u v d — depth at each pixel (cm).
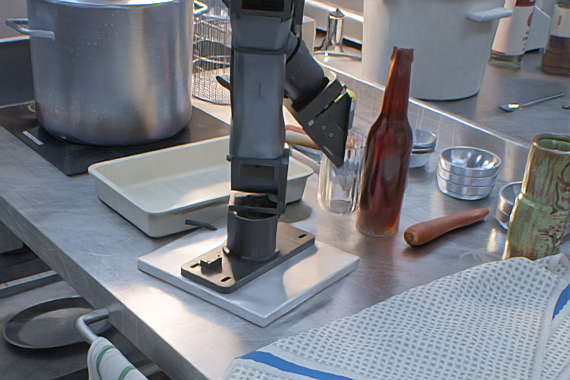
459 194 131.8
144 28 132.1
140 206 115.0
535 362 95.4
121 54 133.0
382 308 102.0
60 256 115.0
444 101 170.5
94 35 131.2
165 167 132.3
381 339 97.3
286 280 106.7
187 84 144.3
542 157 105.2
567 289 110.2
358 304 105.6
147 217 115.5
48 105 141.0
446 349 95.6
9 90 167.1
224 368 93.5
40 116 144.5
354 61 190.4
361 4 191.5
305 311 103.8
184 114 146.1
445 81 167.8
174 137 147.4
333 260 111.4
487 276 107.1
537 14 196.8
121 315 104.9
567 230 121.7
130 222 121.3
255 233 105.9
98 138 140.0
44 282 235.2
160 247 115.6
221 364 94.1
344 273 110.8
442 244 119.8
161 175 132.4
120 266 110.9
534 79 185.1
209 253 109.4
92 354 101.1
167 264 108.7
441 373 93.2
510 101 172.2
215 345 97.0
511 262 108.1
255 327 100.4
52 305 225.2
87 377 202.7
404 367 93.9
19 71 166.1
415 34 163.1
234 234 106.9
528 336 99.6
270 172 103.2
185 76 142.7
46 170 134.8
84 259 112.0
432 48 163.8
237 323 101.0
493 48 188.8
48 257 118.5
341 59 191.2
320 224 123.3
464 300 104.0
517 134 148.1
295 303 103.9
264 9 85.3
